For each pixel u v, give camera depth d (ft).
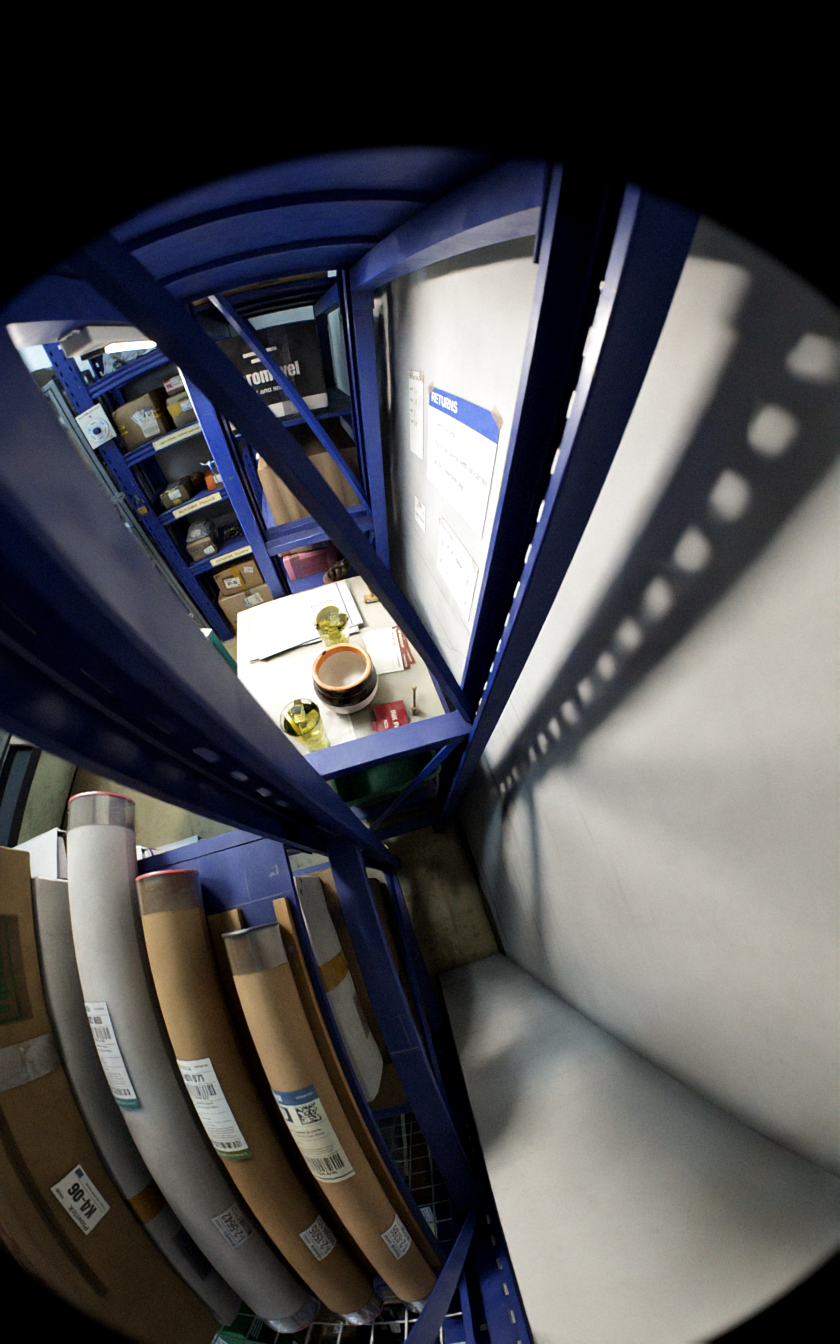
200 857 1.171
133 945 0.877
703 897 0.802
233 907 1.114
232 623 6.106
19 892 0.676
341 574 3.705
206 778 0.734
